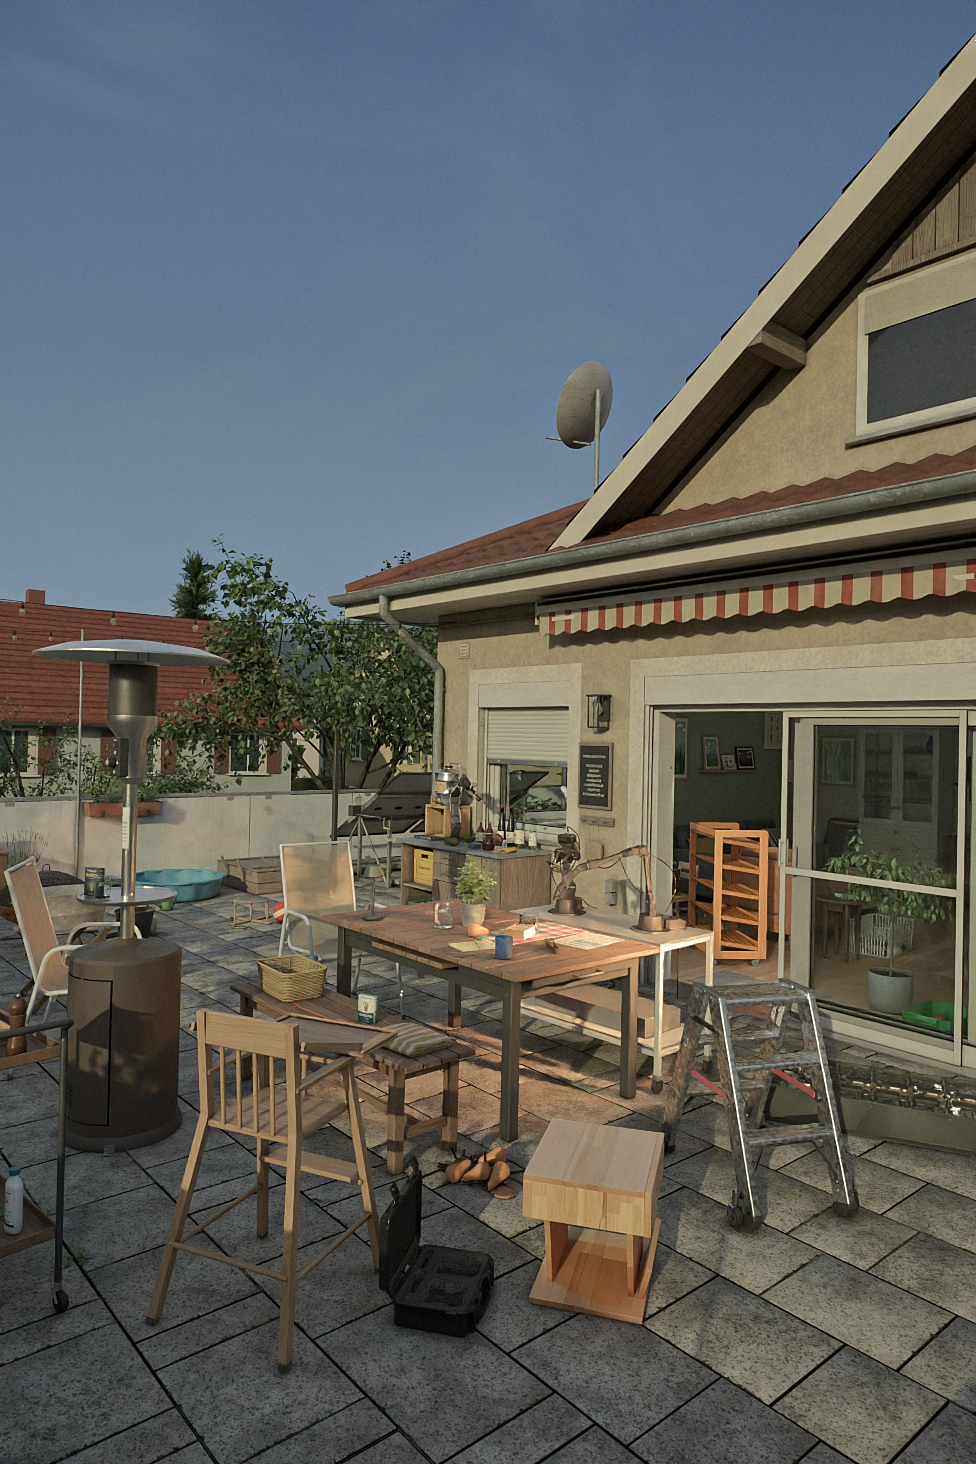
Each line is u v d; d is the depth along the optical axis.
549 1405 2.401
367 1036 3.068
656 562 5.754
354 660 20.082
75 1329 2.663
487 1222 3.301
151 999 3.876
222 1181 3.555
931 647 5.066
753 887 7.909
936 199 5.144
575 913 5.229
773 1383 2.502
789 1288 2.941
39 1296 2.813
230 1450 2.228
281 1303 2.545
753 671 5.920
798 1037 5.464
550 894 7.278
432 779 8.306
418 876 7.884
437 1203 3.428
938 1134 3.974
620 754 6.760
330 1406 2.381
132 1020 3.828
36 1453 2.204
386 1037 3.032
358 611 8.357
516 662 7.646
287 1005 4.353
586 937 4.619
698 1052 5.157
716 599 5.890
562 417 8.140
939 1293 2.933
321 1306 2.794
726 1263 3.075
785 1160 3.844
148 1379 2.464
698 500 6.330
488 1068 4.838
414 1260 2.913
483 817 8.035
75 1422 2.305
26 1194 3.425
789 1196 3.540
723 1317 2.785
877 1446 2.286
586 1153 2.998
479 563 7.251
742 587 5.747
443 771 7.905
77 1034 3.829
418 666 21.553
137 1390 2.422
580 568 6.252
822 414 5.640
